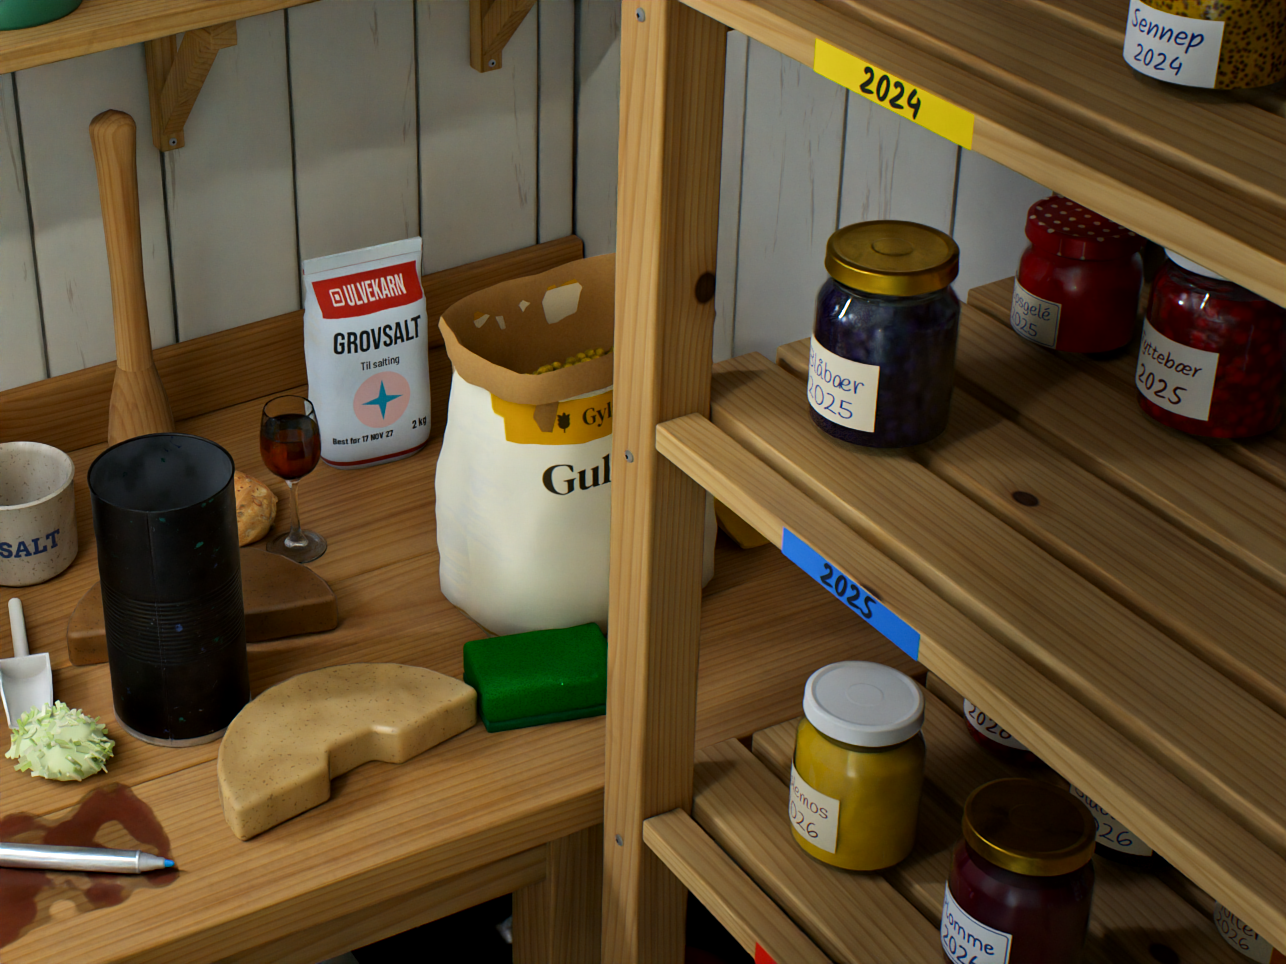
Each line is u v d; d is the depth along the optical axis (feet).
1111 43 3.434
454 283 6.644
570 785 4.973
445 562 5.462
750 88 5.773
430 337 6.698
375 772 5.071
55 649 5.588
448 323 5.209
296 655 5.476
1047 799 4.154
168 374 6.405
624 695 4.678
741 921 4.478
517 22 6.175
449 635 5.489
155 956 4.680
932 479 4.035
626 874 4.885
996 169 4.975
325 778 4.955
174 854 4.896
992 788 4.192
